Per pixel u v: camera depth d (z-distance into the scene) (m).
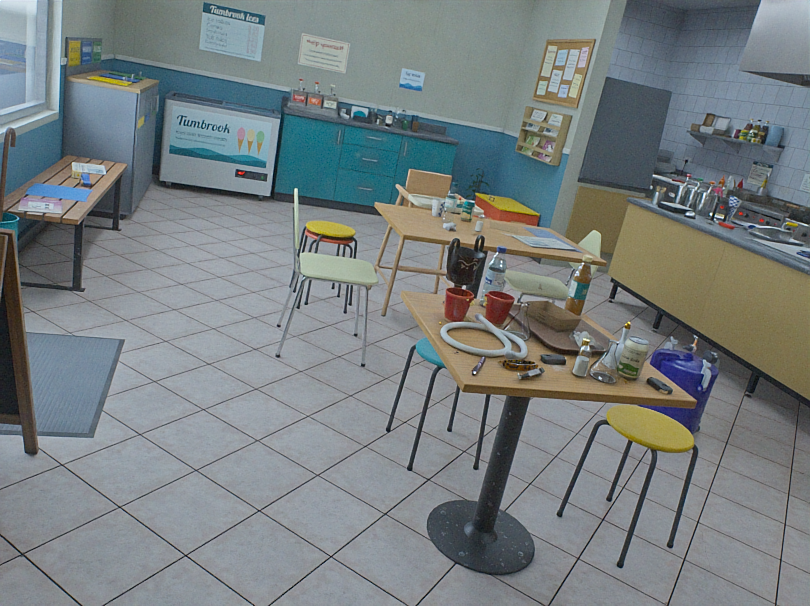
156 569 1.884
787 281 3.859
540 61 6.935
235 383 3.005
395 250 5.877
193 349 3.247
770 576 2.417
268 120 6.386
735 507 2.832
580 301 2.386
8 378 2.077
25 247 4.132
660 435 2.300
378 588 1.982
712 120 8.135
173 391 2.832
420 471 2.621
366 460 2.620
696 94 8.627
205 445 2.503
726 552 2.506
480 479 2.650
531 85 7.083
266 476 2.395
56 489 2.115
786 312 3.843
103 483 2.186
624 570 2.287
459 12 7.079
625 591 2.185
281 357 3.356
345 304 4.110
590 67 5.953
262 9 6.637
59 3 4.409
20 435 2.341
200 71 6.691
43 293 3.528
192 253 4.670
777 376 3.856
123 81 4.932
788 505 2.937
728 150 7.976
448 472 2.653
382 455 2.679
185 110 6.187
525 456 2.893
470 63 7.291
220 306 3.840
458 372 1.728
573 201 6.328
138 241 4.688
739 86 7.913
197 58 6.656
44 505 2.037
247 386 3.000
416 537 2.237
